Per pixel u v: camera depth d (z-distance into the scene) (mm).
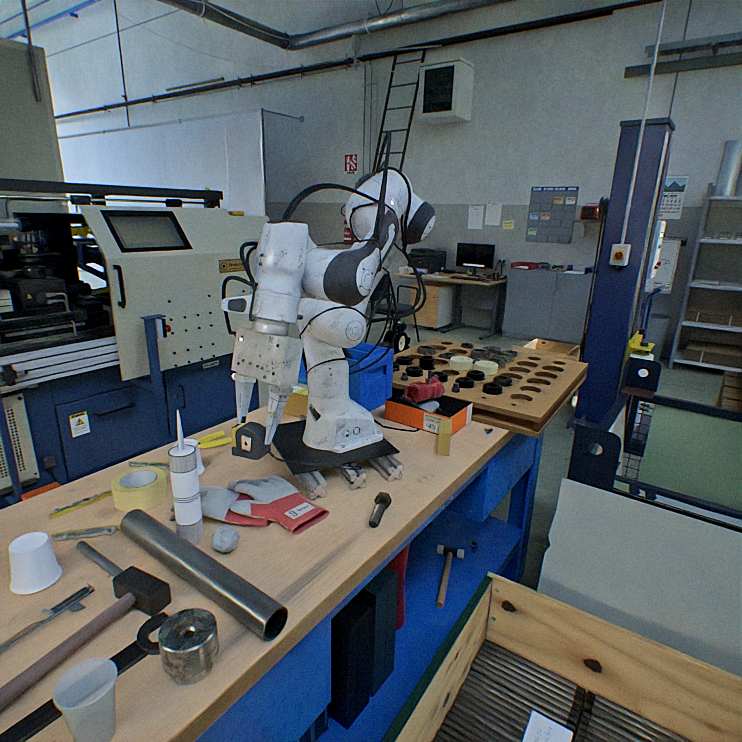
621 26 5258
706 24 4856
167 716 657
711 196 4722
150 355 2554
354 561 957
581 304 5801
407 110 6908
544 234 6211
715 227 5188
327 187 949
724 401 3121
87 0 10628
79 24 11005
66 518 1067
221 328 3013
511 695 1388
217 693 689
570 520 1615
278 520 1054
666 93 5167
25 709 661
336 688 1272
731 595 1372
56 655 710
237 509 1046
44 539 883
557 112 5809
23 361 2239
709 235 4805
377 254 919
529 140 6062
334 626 1215
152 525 963
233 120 7758
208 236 2894
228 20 6571
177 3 6002
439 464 1336
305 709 910
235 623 807
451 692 1345
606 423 1954
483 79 6212
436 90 6200
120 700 676
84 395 2556
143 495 1091
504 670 1444
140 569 864
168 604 838
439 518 2204
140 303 2559
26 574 850
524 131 6072
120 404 2713
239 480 1176
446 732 1284
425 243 7228
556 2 5555
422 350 2129
